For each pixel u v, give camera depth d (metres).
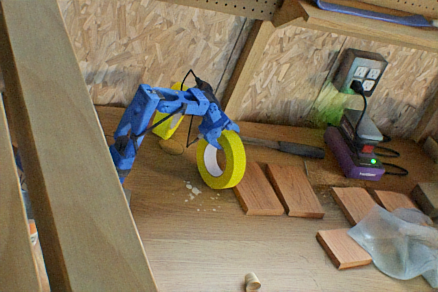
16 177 0.321
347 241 1.806
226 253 1.636
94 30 1.779
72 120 0.368
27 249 0.292
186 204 1.716
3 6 0.427
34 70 0.389
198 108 1.589
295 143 2.054
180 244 1.604
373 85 2.146
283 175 1.926
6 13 0.423
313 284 1.664
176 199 1.717
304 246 1.758
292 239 1.762
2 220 0.299
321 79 2.130
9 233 0.295
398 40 1.879
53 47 0.413
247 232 1.720
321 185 1.988
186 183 1.777
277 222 1.791
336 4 1.844
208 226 1.685
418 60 2.217
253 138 2.007
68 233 0.307
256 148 2.010
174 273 1.529
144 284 0.301
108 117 1.867
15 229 0.298
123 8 1.770
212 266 1.587
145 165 1.772
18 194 0.314
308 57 2.062
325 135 2.148
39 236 0.323
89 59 1.824
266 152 2.013
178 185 1.760
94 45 1.804
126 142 1.560
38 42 0.412
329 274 1.712
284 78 2.079
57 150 0.346
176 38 1.874
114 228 0.320
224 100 2.031
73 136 0.358
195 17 1.855
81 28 1.763
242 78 1.975
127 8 1.773
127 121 1.546
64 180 0.332
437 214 2.074
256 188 1.837
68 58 0.410
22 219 0.303
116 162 1.575
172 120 1.900
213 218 1.714
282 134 2.117
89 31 1.776
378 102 2.269
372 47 2.121
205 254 1.609
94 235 0.312
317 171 2.035
